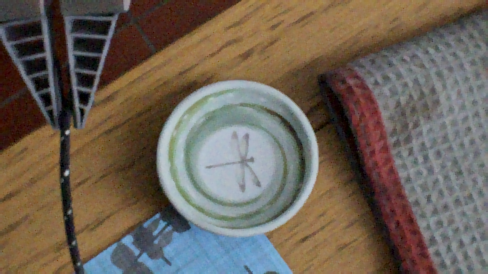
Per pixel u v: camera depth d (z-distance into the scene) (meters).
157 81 0.753
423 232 0.716
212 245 0.728
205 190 0.726
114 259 0.727
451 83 0.718
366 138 0.712
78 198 0.737
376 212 0.723
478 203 0.722
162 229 0.731
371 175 0.720
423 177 0.724
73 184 0.739
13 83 1.693
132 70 0.754
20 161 0.742
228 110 0.738
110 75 1.695
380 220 0.722
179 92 0.751
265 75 0.753
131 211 0.735
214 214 0.719
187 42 0.758
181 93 0.751
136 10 1.716
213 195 0.726
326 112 0.748
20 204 0.736
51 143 0.744
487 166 0.729
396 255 0.714
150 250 0.728
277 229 0.733
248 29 0.760
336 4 0.763
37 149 0.744
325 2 0.764
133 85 0.752
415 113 0.715
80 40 0.586
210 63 0.755
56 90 0.581
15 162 0.742
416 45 0.732
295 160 0.729
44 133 0.746
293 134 0.731
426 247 0.714
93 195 0.737
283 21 0.761
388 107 0.710
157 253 0.727
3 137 1.676
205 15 1.714
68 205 0.578
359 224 0.733
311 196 0.737
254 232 0.706
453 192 0.723
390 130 0.715
